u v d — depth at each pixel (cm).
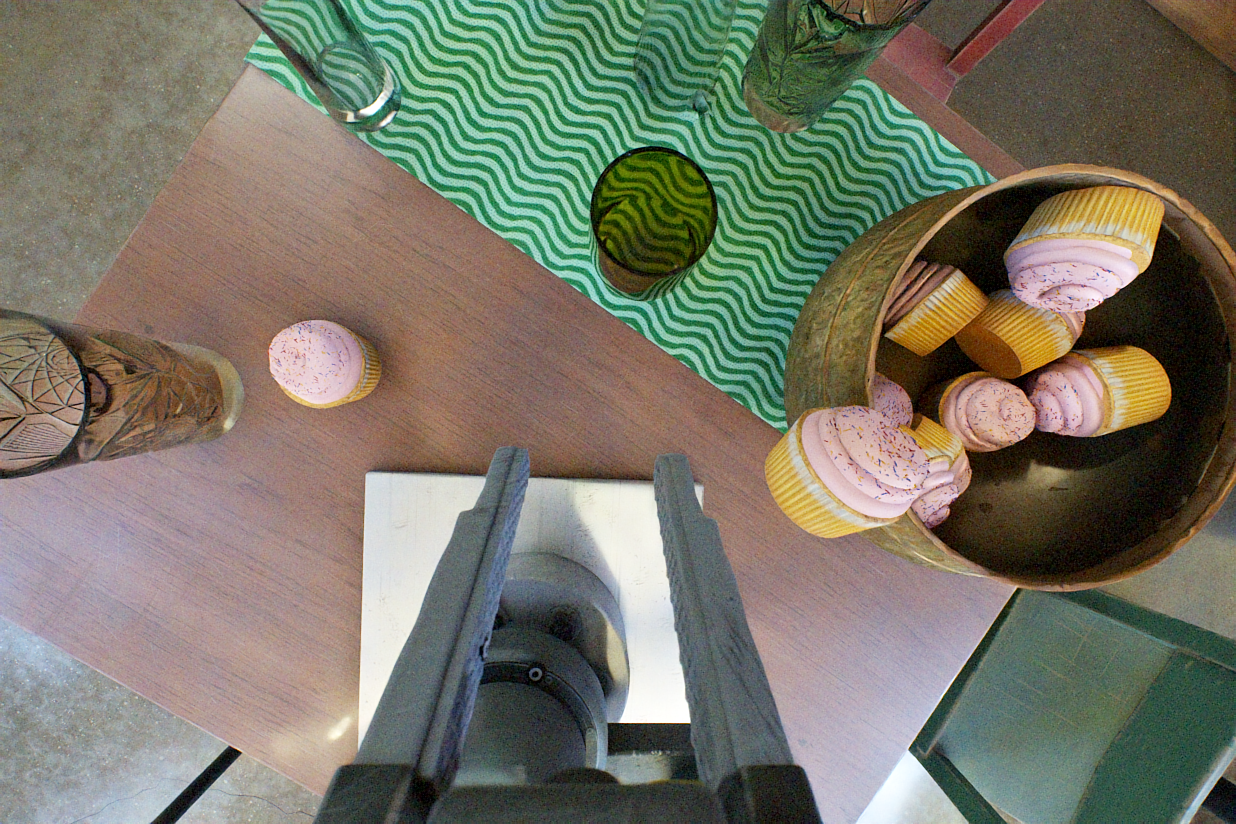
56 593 31.3
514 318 32.5
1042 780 70.0
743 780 7.0
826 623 35.1
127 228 99.7
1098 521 27.9
